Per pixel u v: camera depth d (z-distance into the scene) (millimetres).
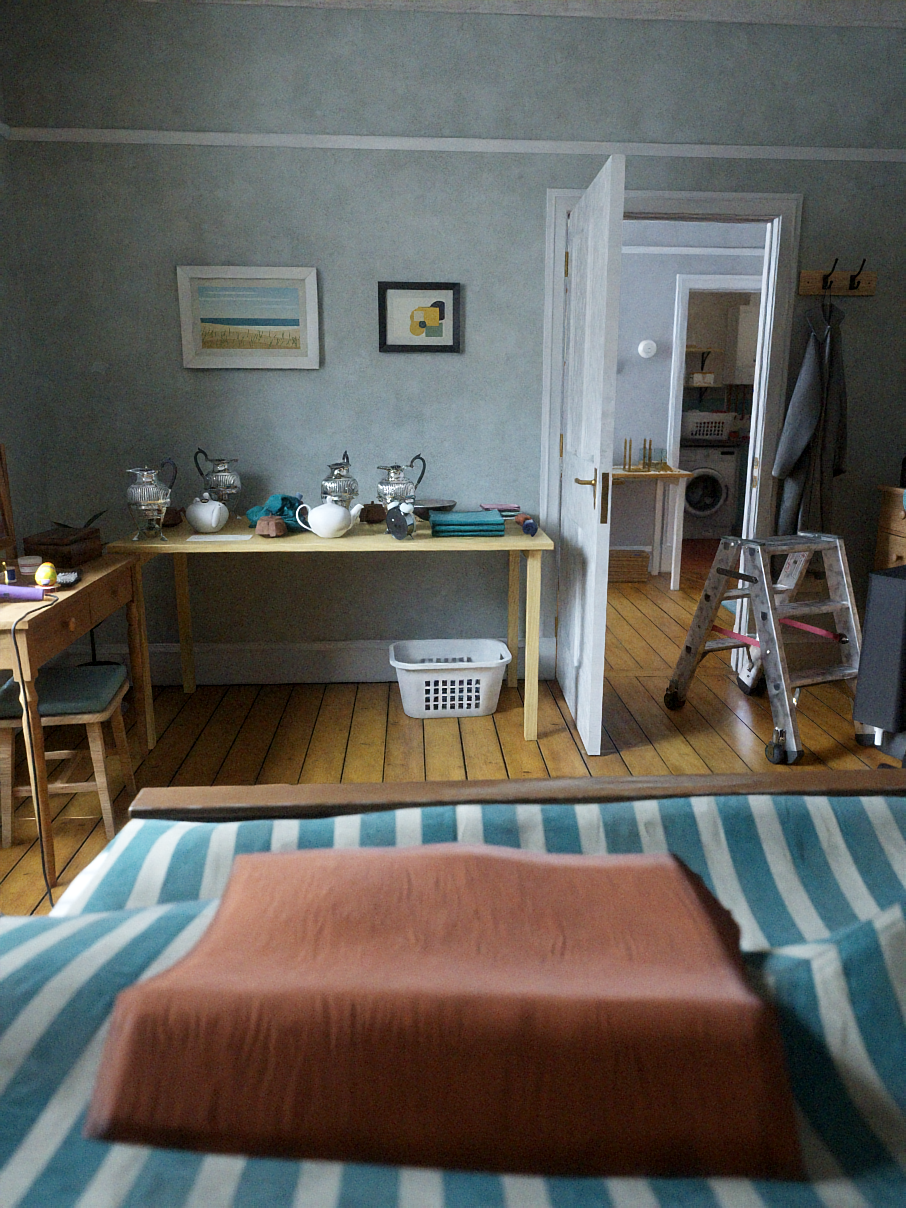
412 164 3455
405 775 2978
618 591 5799
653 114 3474
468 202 3503
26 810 2715
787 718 3054
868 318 3724
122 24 3271
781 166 3554
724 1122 746
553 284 3580
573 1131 741
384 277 3548
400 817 1268
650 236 5883
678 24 3404
